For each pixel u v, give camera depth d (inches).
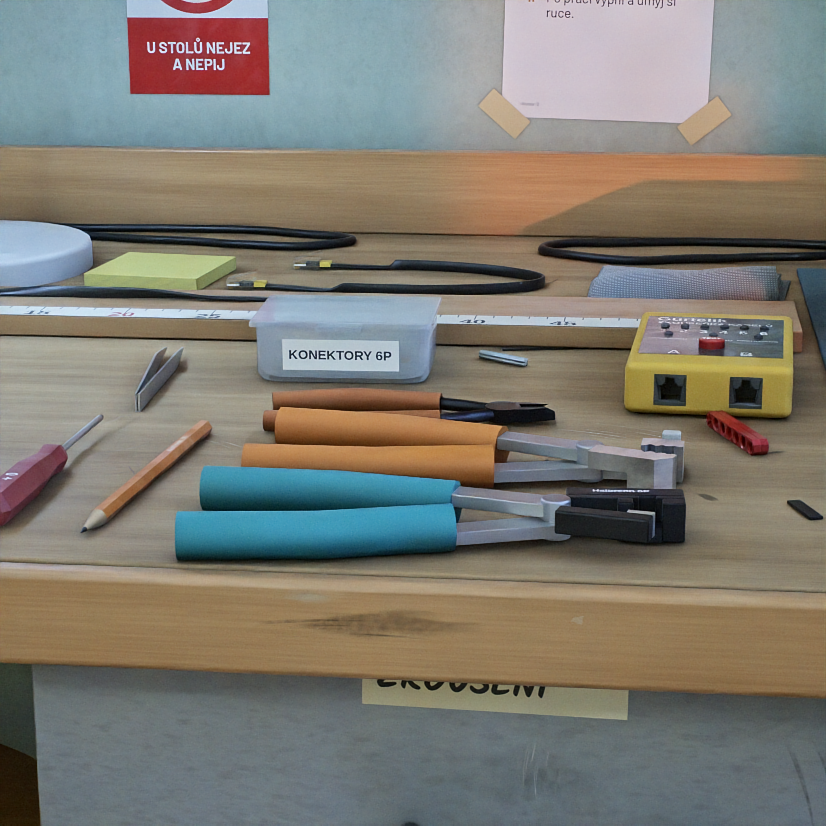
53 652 30.68
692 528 32.10
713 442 36.87
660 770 32.92
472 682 30.02
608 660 29.60
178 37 58.58
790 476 34.80
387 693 33.15
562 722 32.92
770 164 56.05
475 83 57.90
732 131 57.35
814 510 32.78
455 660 29.90
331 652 30.12
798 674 29.30
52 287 47.19
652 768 32.93
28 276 50.84
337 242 55.76
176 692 33.63
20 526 32.36
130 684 33.70
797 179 56.06
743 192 56.34
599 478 34.21
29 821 44.89
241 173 57.97
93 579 30.30
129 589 30.26
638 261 53.15
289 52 58.33
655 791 33.02
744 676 29.41
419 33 57.73
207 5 58.24
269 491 32.55
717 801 32.93
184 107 59.13
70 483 34.61
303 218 58.09
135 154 58.22
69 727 34.05
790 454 36.10
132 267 51.51
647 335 40.50
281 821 34.01
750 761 32.68
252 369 42.41
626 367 38.49
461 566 30.41
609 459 33.76
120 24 58.73
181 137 59.37
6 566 30.57
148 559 30.79
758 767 32.69
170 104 59.16
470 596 29.62
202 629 30.28
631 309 45.53
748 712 32.47
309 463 33.85
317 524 30.40
